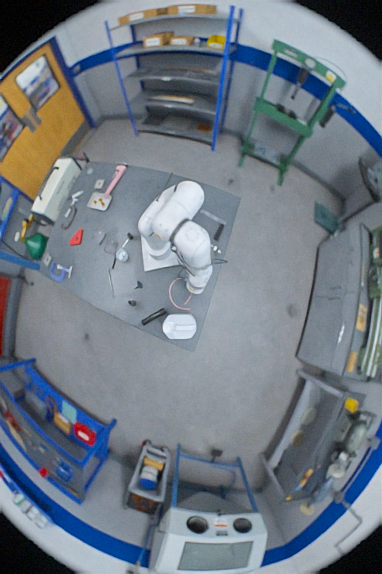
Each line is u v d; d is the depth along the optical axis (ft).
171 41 1.801
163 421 5.209
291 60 1.778
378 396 2.374
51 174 2.444
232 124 5.583
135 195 2.881
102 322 5.432
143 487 3.640
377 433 1.771
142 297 2.738
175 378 5.359
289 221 5.919
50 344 5.269
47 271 2.719
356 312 3.124
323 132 3.778
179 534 1.570
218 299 5.602
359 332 3.115
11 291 4.793
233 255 5.732
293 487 2.612
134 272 2.766
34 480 1.502
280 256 5.785
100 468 3.854
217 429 5.231
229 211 2.896
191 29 1.550
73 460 2.478
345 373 3.022
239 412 5.305
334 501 1.535
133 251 2.794
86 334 5.374
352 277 3.528
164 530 1.699
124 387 5.272
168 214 1.303
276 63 2.168
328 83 1.791
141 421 5.179
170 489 4.297
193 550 1.623
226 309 5.583
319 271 5.322
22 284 5.406
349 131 2.904
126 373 5.318
